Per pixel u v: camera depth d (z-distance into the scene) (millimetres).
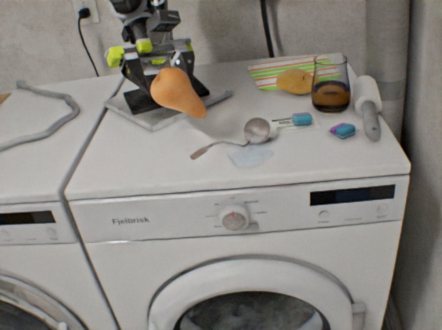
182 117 939
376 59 971
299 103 936
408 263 1146
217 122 905
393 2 883
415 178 1057
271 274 799
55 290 907
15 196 766
